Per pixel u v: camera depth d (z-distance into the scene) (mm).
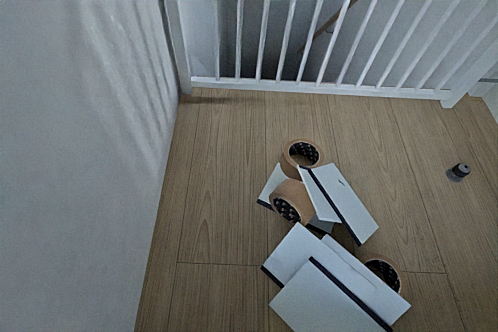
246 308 549
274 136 770
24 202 235
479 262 614
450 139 790
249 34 3499
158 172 639
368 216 641
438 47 1092
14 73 218
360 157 745
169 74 696
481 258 618
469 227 655
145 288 560
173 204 655
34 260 250
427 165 741
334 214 565
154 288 560
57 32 267
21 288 236
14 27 216
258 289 567
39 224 254
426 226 652
